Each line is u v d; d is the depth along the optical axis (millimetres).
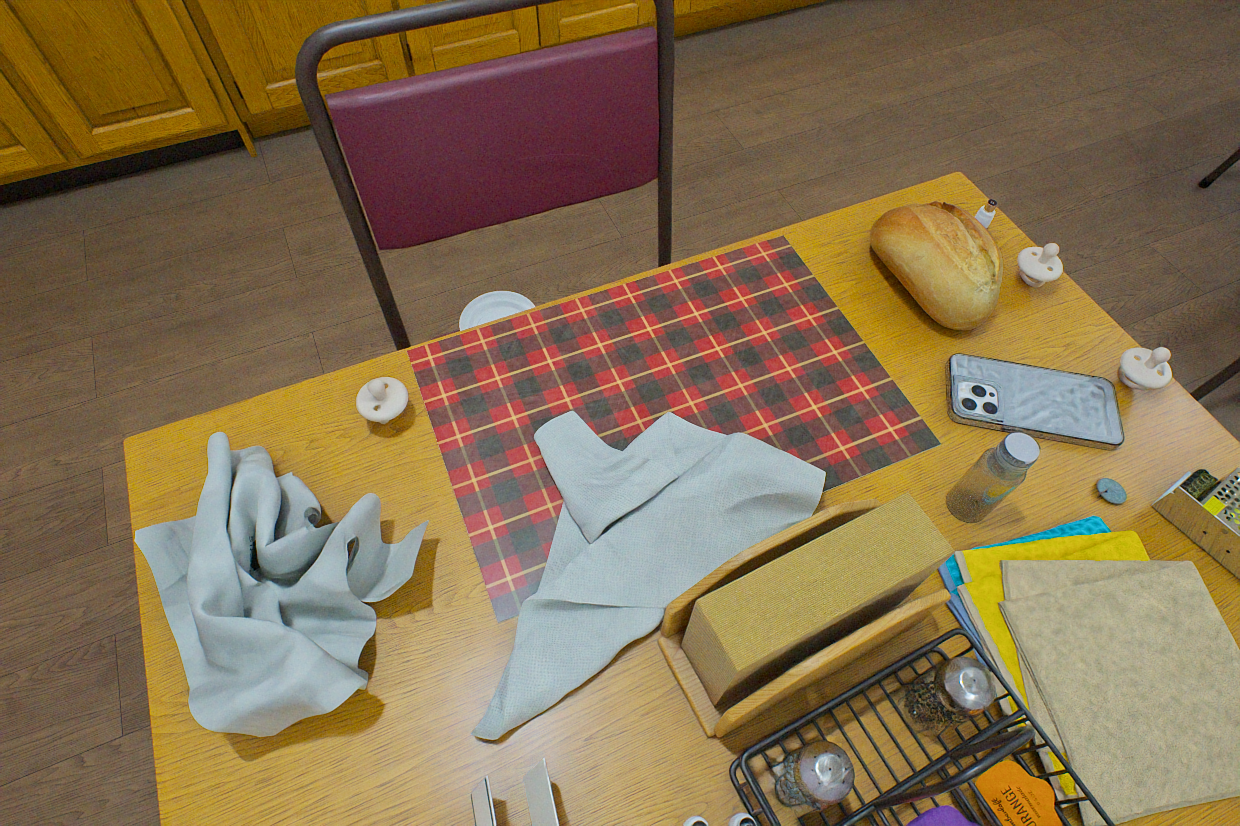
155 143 1813
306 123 2033
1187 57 2300
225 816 482
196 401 1542
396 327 1049
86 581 1330
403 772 498
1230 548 575
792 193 1926
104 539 1374
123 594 1318
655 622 544
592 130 938
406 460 628
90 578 1333
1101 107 2152
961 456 640
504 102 870
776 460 594
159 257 1761
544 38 2024
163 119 1757
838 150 2024
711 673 481
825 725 519
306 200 1877
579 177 982
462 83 839
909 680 537
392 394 626
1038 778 483
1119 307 1732
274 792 490
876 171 1979
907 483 625
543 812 460
